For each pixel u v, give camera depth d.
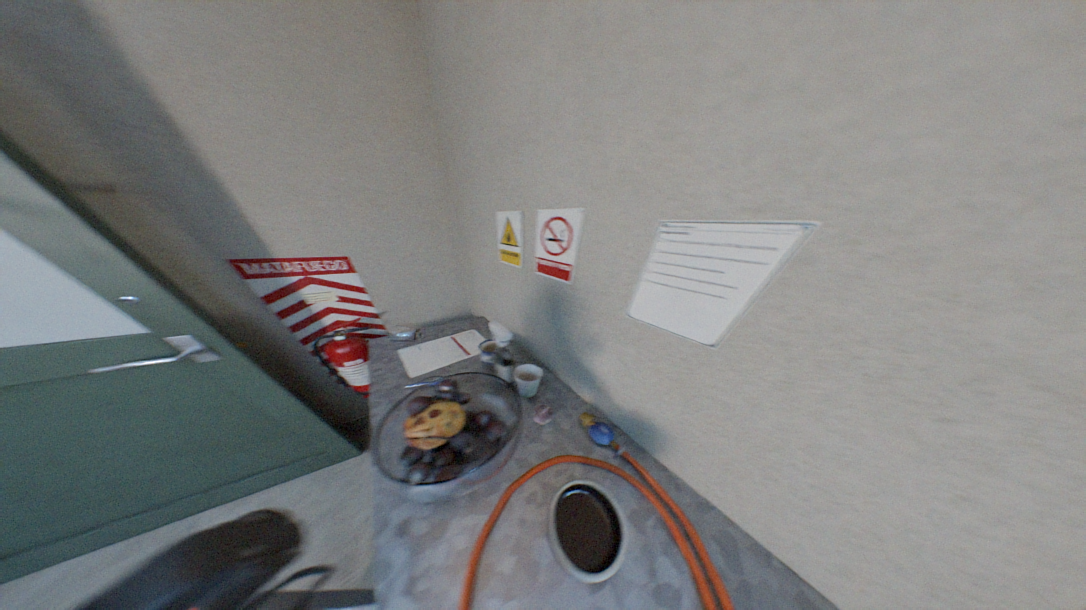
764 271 0.221
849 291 0.187
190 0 0.429
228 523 0.137
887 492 0.208
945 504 0.184
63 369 0.476
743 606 0.271
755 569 0.302
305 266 0.730
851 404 0.208
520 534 0.323
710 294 0.266
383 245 0.830
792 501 0.275
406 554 0.297
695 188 0.246
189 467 0.735
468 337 0.873
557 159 0.388
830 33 0.156
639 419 0.447
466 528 0.326
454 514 0.341
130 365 0.482
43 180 0.360
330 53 0.550
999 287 0.140
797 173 0.187
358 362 0.858
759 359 0.253
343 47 0.557
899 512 0.207
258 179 0.586
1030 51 0.115
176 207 0.537
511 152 0.484
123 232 0.513
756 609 0.269
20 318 0.422
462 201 0.804
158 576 0.109
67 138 0.429
